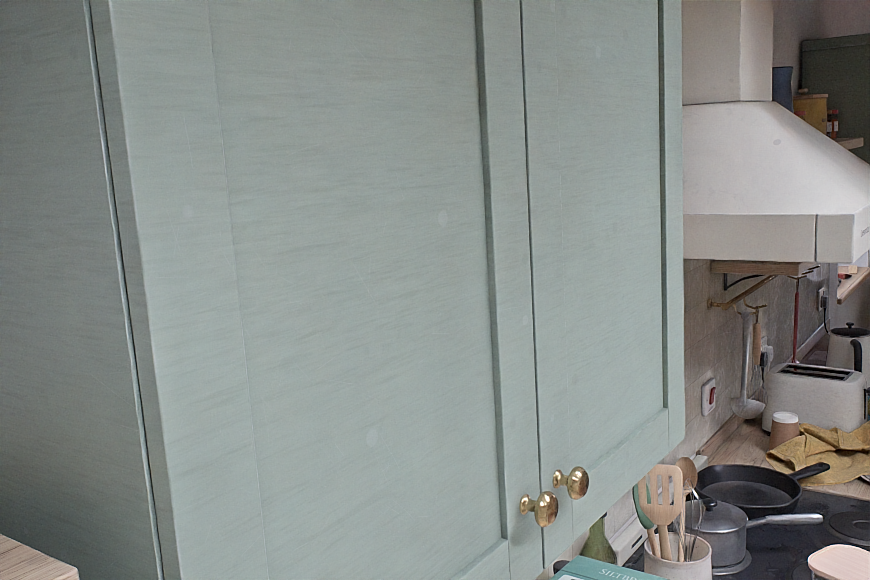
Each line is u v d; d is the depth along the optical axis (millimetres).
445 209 691
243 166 512
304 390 567
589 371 938
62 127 466
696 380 2199
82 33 440
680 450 2125
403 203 645
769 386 2415
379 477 639
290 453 559
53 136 473
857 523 1886
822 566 1329
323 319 578
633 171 1010
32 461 558
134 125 440
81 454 519
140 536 496
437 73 671
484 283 747
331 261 582
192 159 471
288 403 555
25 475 568
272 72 527
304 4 547
